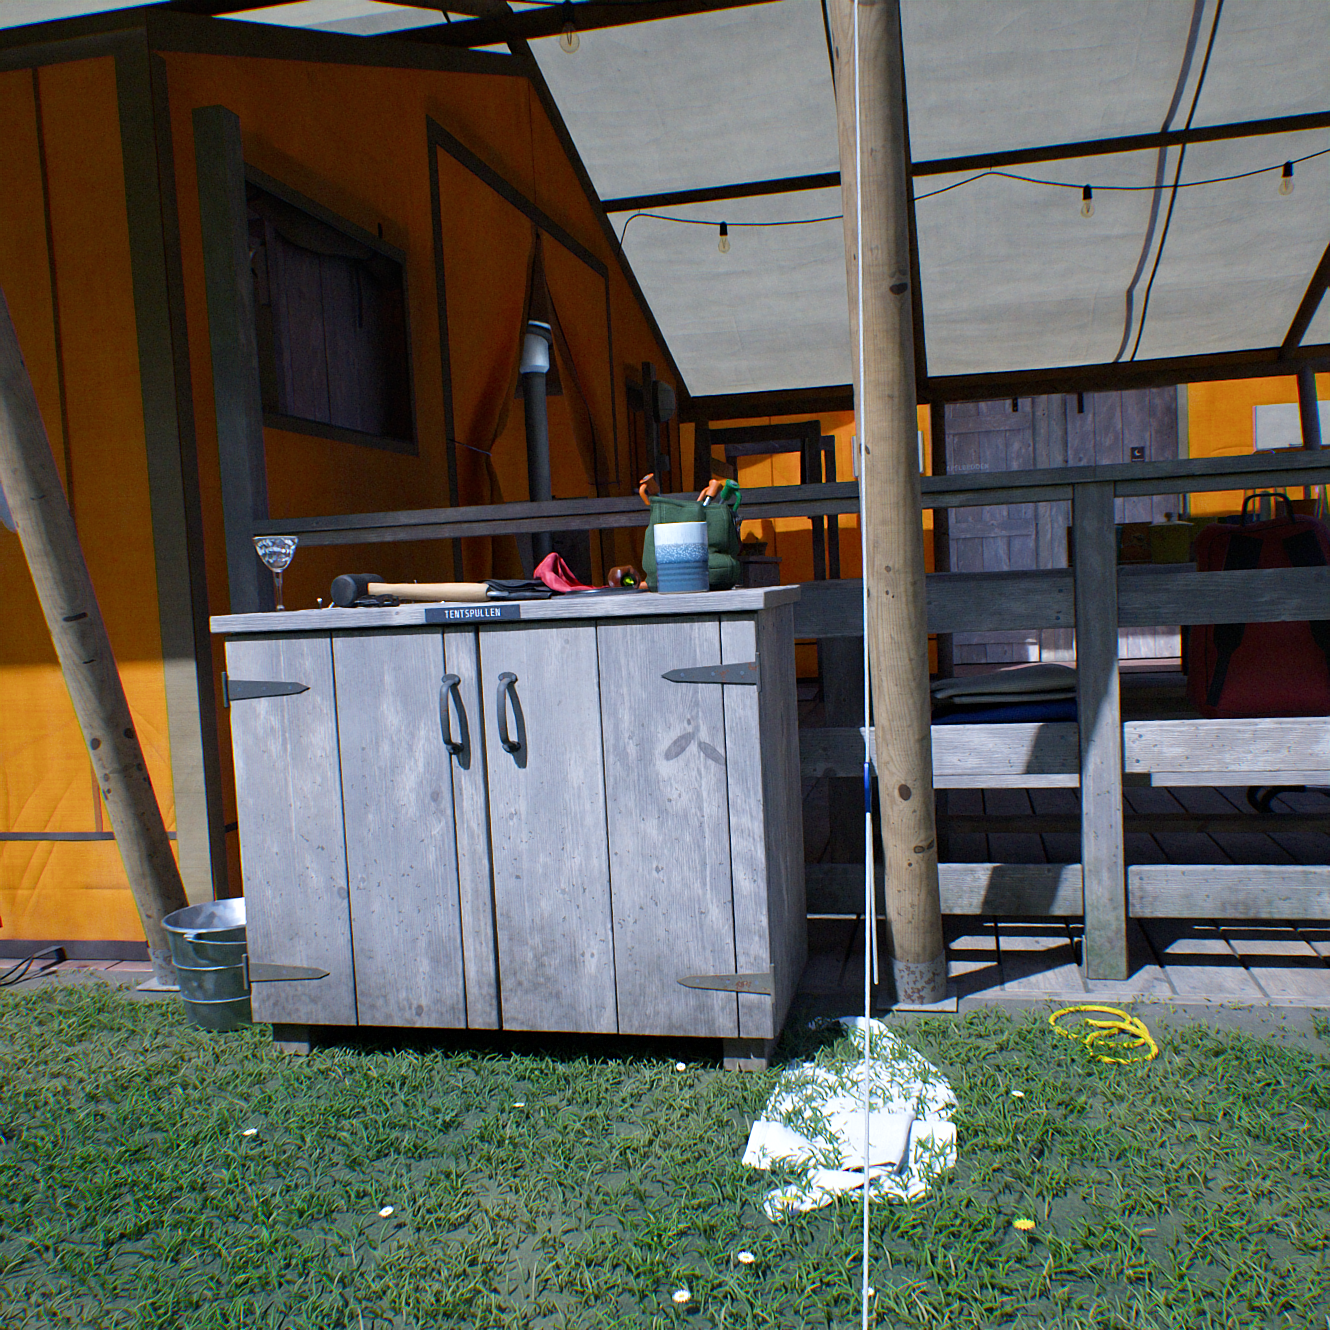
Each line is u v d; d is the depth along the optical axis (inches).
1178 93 212.43
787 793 85.74
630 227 254.73
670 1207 62.04
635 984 78.63
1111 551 90.20
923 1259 56.28
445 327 161.66
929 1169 65.01
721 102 216.60
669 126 223.14
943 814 132.24
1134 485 89.50
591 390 219.02
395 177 148.99
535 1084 77.37
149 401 105.80
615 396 242.01
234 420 104.56
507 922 80.22
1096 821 91.87
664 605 75.85
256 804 83.50
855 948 103.46
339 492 132.48
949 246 257.78
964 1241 57.51
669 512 82.83
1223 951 98.00
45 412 108.18
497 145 183.01
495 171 181.80
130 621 107.96
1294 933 101.67
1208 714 96.65
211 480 109.85
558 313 209.35
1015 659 383.04
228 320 103.97
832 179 235.33
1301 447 316.83
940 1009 87.75
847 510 94.07
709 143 227.52
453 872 80.77
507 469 307.06
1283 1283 52.72
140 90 103.74
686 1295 53.17
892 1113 70.77
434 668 79.97
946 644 293.98
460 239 168.08
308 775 82.49
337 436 132.38
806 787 181.69
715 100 216.11
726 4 189.27
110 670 93.34
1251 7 193.69
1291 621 94.07
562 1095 75.23
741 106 217.66
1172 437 367.82
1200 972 93.39
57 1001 99.35
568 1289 55.60
